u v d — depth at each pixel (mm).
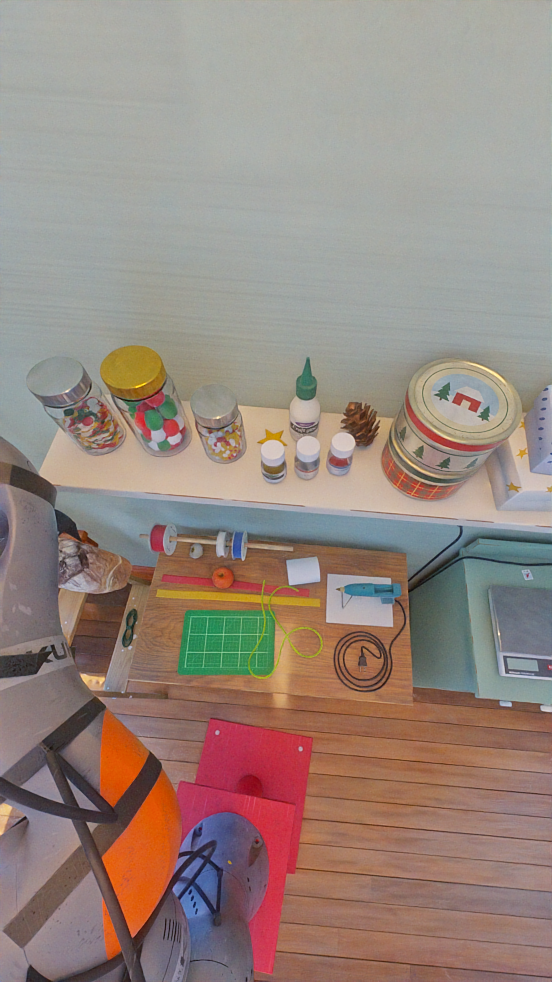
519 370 459
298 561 943
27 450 739
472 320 403
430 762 1453
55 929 238
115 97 266
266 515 942
